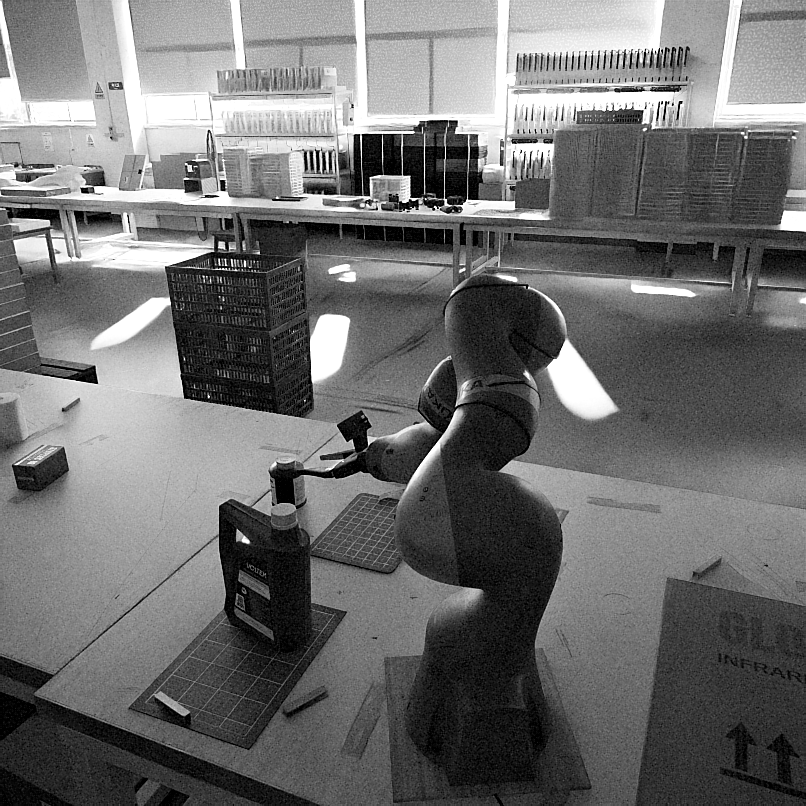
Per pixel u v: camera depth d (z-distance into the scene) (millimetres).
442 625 1100
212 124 9756
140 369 4983
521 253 8538
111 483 1978
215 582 1560
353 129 9507
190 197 7980
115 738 1216
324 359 5115
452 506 999
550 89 7705
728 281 7080
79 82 11005
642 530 1721
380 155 9080
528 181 7103
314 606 1475
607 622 1421
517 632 1039
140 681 1295
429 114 9131
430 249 8855
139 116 10781
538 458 3651
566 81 7768
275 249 7534
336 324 5920
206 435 2256
